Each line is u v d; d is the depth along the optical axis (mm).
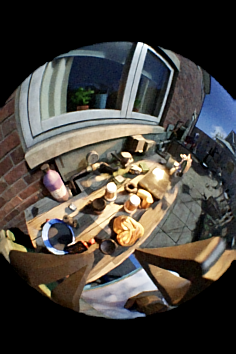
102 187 524
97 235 341
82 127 394
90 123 408
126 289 151
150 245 984
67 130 344
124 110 467
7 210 161
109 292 131
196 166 3078
